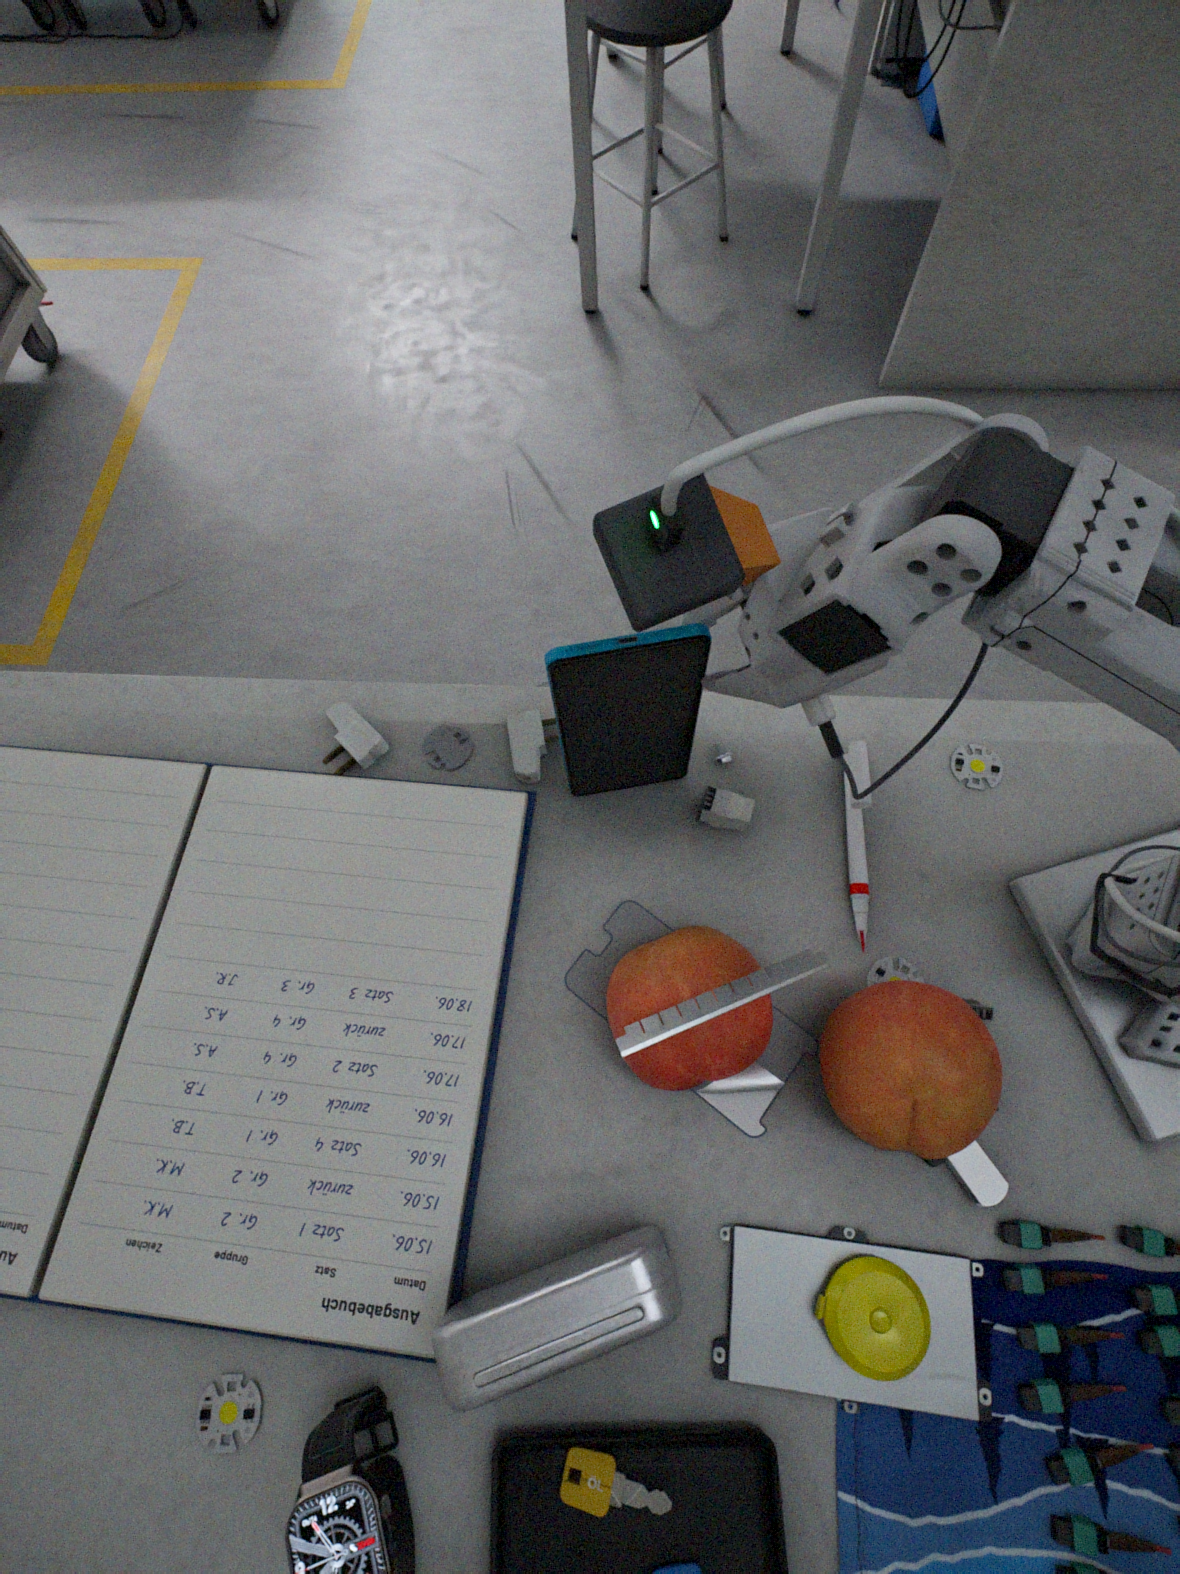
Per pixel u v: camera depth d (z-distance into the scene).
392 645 1.600
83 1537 0.350
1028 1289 0.363
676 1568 0.332
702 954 0.362
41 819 0.478
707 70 2.369
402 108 2.361
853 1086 0.350
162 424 1.879
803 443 1.765
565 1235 0.388
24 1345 0.380
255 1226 0.385
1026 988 0.424
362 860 0.458
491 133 2.290
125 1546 0.348
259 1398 0.366
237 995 0.430
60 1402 0.370
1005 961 0.430
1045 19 1.194
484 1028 0.418
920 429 1.766
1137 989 0.409
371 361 1.933
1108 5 1.175
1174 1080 0.391
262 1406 0.366
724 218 2.000
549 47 2.458
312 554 1.703
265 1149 0.399
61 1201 0.395
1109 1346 0.360
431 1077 0.409
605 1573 0.335
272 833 0.467
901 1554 0.334
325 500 1.762
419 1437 0.358
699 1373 0.363
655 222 2.096
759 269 2.003
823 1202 0.388
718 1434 0.343
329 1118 0.403
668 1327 0.371
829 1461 0.349
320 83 2.434
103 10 2.674
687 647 0.338
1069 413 1.765
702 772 0.483
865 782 0.447
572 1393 0.362
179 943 0.443
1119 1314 0.364
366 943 0.439
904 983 0.370
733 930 0.444
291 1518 0.300
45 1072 0.419
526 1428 0.358
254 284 2.069
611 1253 0.344
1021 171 1.388
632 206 2.127
